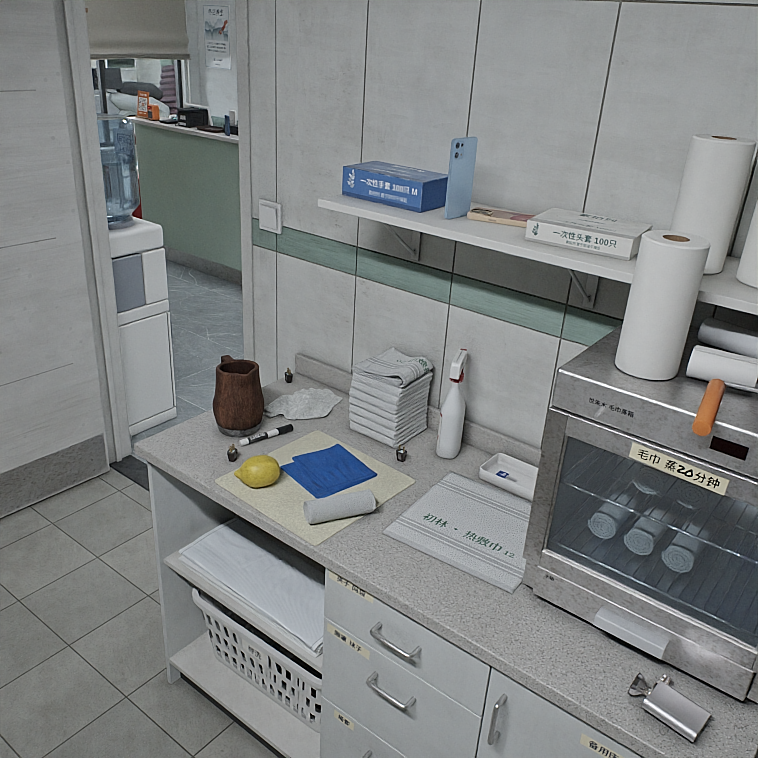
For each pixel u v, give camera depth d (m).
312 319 2.161
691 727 1.135
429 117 1.709
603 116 1.465
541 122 1.548
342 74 1.822
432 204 1.605
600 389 1.178
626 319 1.192
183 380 4.038
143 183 5.820
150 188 5.785
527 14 1.495
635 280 1.161
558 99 1.510
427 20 1.635
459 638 1.329
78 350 2.906
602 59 1.433
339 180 1.934
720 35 1.298
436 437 1.945
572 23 1.446
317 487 1.701
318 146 1.942
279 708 2.048
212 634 2.125
